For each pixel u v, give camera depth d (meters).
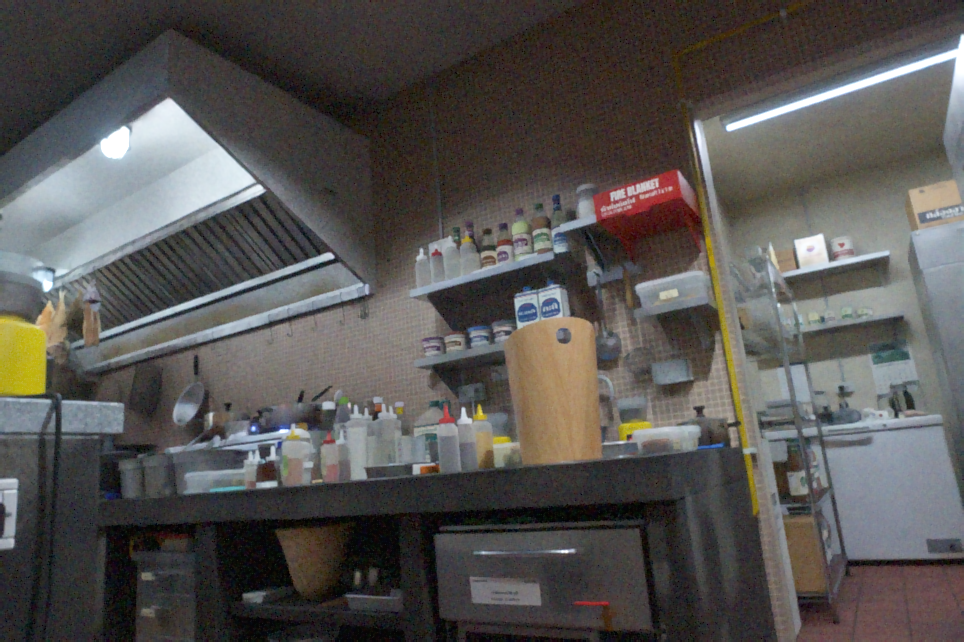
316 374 3.234
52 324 3.796
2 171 3.074
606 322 2.421
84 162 3.244
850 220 4.639
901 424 3.748
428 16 2.713
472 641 1.749
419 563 1.686
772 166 4.479
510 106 2.830
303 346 3.319
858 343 4.490
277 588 2.241
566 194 2.604
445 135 3.012
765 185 4.800
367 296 3.124
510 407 2.591
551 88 2.725
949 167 4.347
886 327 4.411
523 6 2.702
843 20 2.121
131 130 2.786
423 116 3.110
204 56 2.479
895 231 4.470
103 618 2.460
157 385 4.006
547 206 2.644
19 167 2.960
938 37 2.074
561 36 2.739
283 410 2.633
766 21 2.223
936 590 3.016
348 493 1.820
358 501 1.795
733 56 2.311
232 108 2.549
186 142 3.151
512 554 1.520
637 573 1.398
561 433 1.612
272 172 2.667
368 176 3.222
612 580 1.425
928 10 1.984
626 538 1.423
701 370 2.201
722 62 2.330
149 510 2.340
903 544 3.652
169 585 2.351
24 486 0.681
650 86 2.474
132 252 3.518
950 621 2.509
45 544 0.687
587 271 2.498
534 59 2.799
